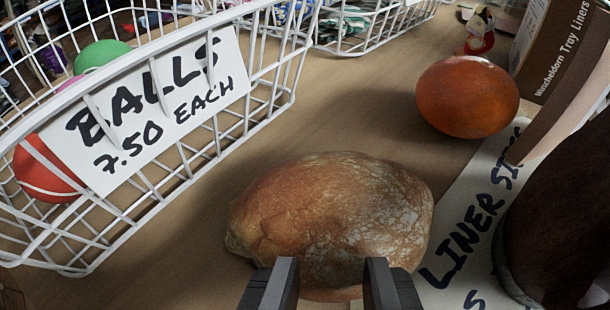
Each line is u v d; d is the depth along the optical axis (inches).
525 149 7.81
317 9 6.75
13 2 57.27
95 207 7.12
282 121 9.66
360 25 12.52
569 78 5.61
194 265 6.23
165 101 4.76
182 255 6.39
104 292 5.36
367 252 4.51
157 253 6.36
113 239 6.49
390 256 4.59
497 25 16.52
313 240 4.85
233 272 6.17
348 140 9.14
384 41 13.01
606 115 3.61
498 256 5.77
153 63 3.96
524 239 4.63
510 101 7.17
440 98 7.68
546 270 3.83
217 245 6.65
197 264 6.25
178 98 5.14
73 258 5.72
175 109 5.19
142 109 4.61
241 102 10.31
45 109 2.79
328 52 12.25
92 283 5.48
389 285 3.22
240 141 8.43
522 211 5.03
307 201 5.00
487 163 8.49
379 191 5.06
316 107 10.18
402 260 4.70
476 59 7.58
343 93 10.76
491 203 7.46
